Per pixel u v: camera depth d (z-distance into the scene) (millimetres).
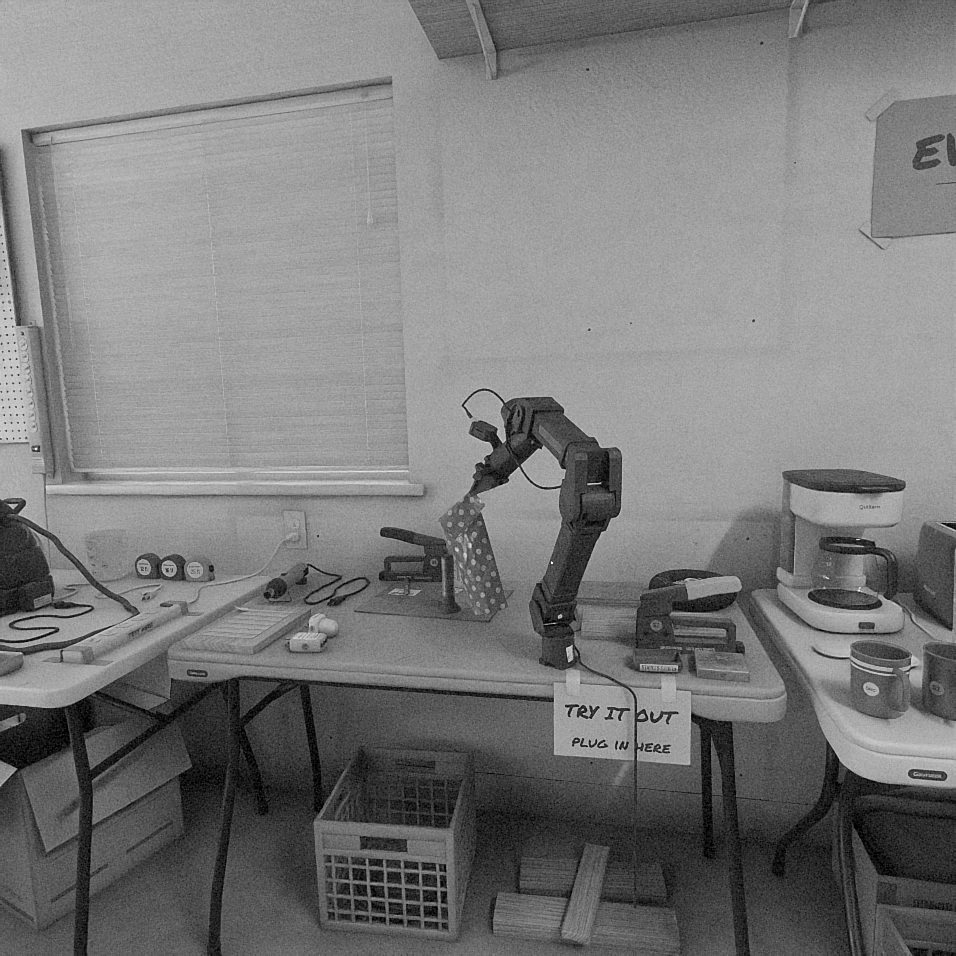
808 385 1592
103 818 1583
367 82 1735
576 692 1138
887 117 1478
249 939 1496
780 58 1509
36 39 1907
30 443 2064
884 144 1487
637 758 1130
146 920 1560
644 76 1575
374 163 1790
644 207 1616
